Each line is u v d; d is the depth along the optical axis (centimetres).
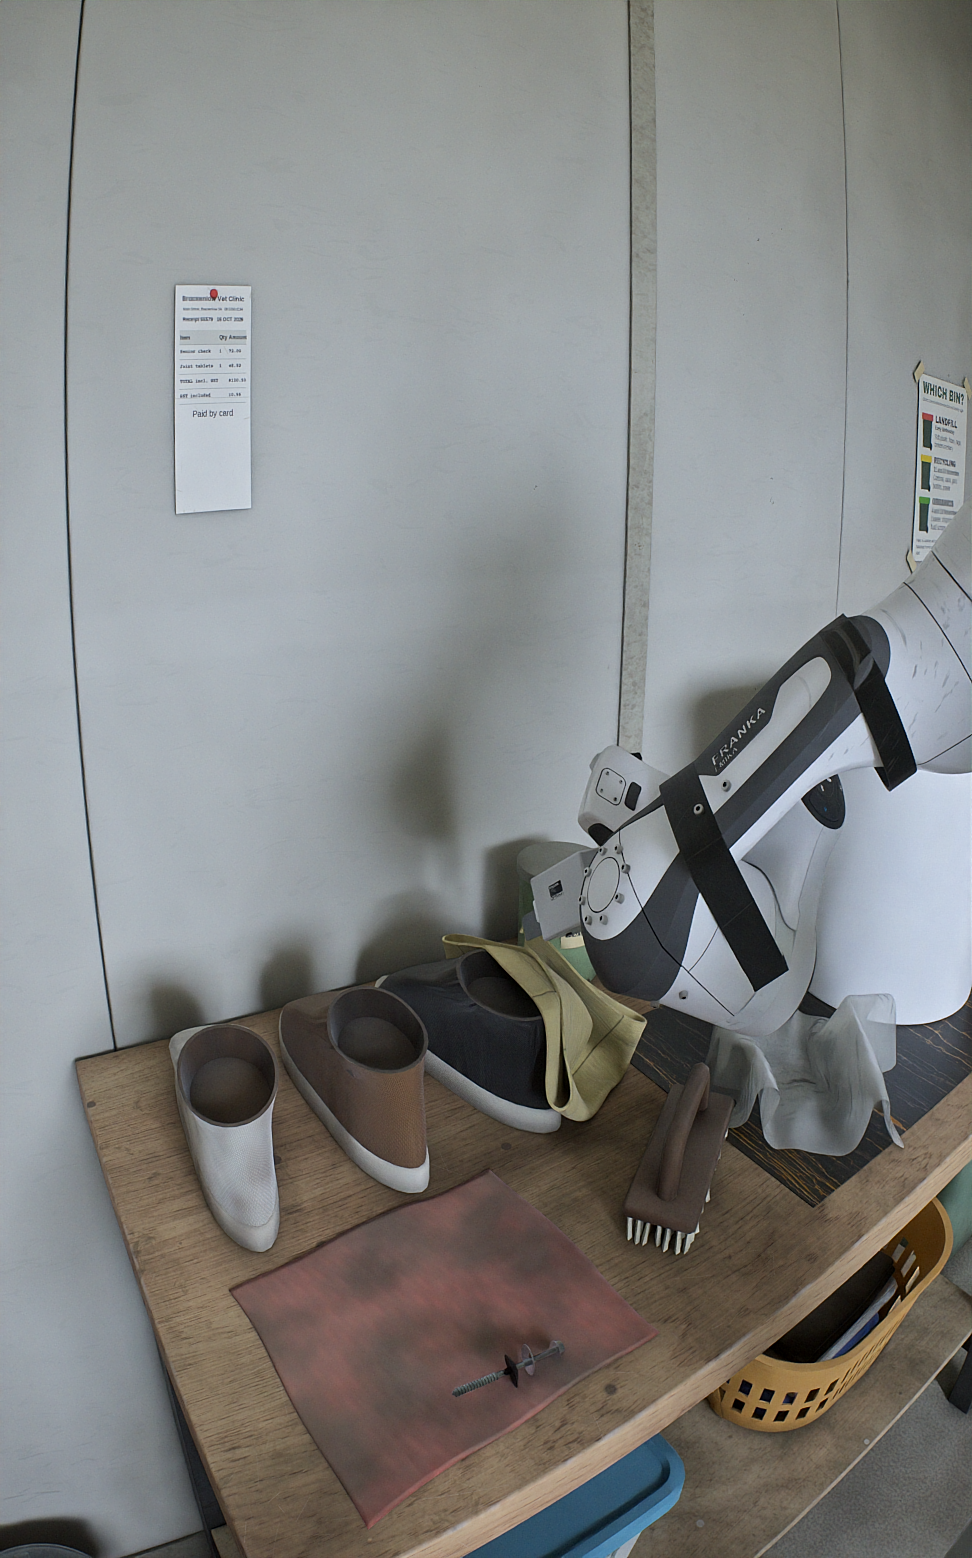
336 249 88.1
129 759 88.0
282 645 94.6
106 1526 103.6
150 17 71.5
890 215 135.2
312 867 101.9
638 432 113.5
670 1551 103.3
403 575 100.5
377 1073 72.9
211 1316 61.6
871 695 47.6
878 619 49.7
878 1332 110.2
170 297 80.3
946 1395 139.0
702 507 122.9
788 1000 58.5
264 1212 67.7
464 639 106.5
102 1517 102.9
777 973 56.7
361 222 88.8
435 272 94.5
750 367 122.9
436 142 90.9
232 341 84.3
